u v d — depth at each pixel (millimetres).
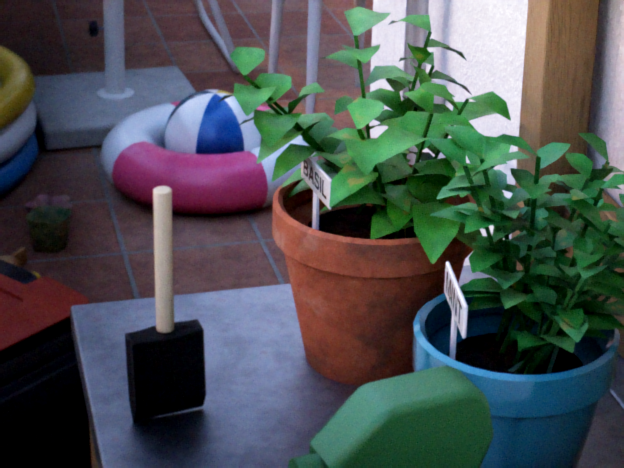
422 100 956
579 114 1173
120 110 3765
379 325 1015
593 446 988
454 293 890
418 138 952
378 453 617
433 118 993
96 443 956
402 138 956
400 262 987
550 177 936
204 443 960
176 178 3249
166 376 970
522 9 1332
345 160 1014
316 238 987
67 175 3488
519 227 890
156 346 958
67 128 3625
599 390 880
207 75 4259
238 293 1167
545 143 1170
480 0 1436
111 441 953
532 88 1172
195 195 3251
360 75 1040
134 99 3850
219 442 962
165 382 971
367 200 1013
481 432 644
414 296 1012
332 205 963
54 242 3076
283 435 976
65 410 1840
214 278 3027
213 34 4585
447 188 862
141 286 2970
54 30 4580
